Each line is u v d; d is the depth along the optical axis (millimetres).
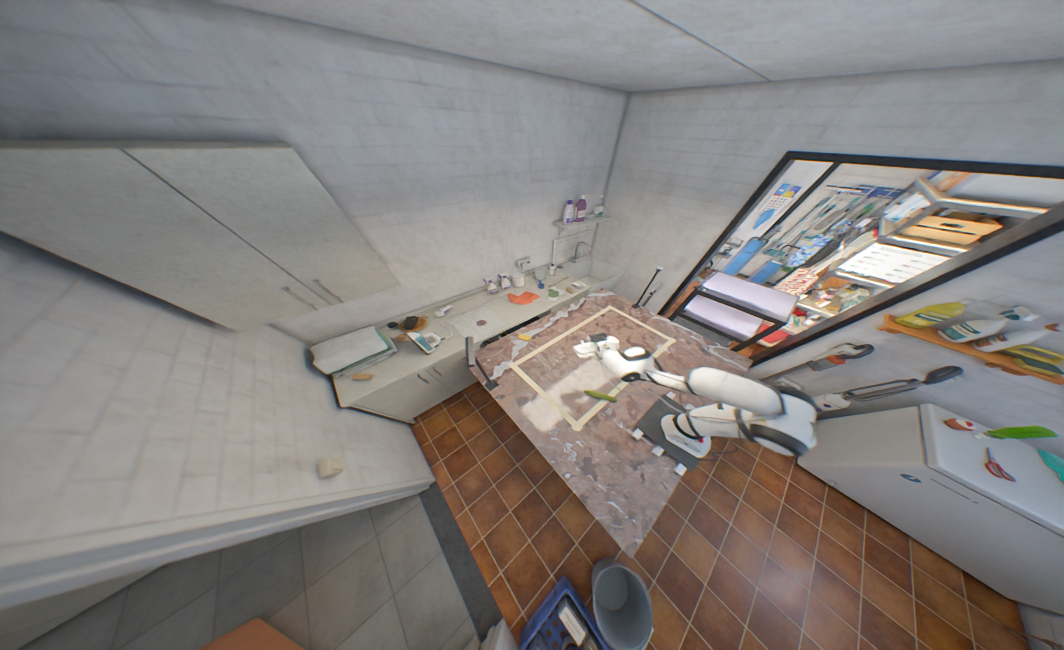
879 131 977
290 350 1143
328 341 1222
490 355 1428
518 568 1214
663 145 1557
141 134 635
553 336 1580
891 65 814
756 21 555
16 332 435
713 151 1393
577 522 1365
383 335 1381
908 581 1223
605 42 719
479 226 1513
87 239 542
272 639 999
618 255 2412
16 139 549
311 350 1183
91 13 512
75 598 932
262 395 811
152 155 522
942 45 641
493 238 1655
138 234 580
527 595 1144
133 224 566
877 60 773
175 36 579
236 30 619
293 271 830
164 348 642
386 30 698
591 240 2523
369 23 655
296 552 1232
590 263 2650
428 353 1386
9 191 456
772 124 1171
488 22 619
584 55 845
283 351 1090
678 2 491
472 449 1658
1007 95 777
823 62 813
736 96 1201
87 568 361
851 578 1225
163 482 460
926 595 1187
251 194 649
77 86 550
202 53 612
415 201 1175
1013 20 505
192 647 1001
